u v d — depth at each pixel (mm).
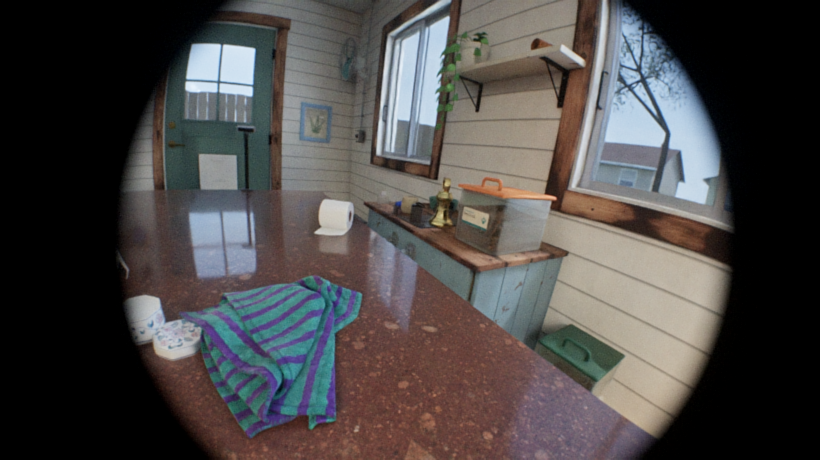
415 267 706
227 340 326
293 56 2273
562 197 924
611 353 693
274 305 395
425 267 916
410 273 666
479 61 1096
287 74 2299
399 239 1067
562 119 900
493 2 1119
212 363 307
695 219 611
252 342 339
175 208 931
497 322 846
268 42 2126
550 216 988
